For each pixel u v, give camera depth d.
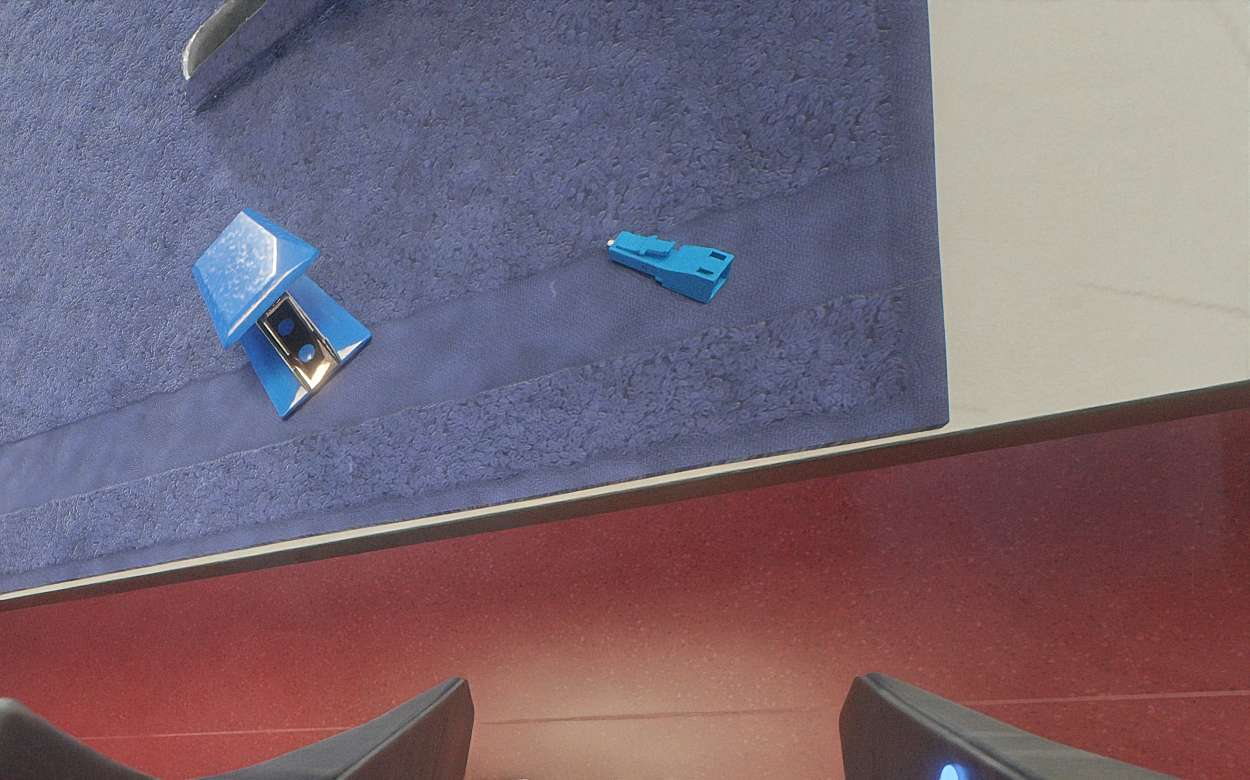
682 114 0.178
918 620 0.692
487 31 0.200
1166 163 0.141
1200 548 0.605
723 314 0.174
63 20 0.276
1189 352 0.140
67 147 0.276
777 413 0.169
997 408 0.153
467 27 0.203
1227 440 0.598
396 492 0.213
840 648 0.721
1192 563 0.607
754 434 0.171
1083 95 0.147
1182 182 0.140
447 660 0.911
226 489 0.242
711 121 0.175
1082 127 0.147
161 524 0.255
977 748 0.069
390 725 0.102
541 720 0.857
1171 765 0.613
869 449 0.164
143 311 0.258
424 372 0.209
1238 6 0.137
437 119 0.207
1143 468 0.621
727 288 0.173
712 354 0.175
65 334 0.277
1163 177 0.142
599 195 0.187
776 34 0.168
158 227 0.255
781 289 0.168
